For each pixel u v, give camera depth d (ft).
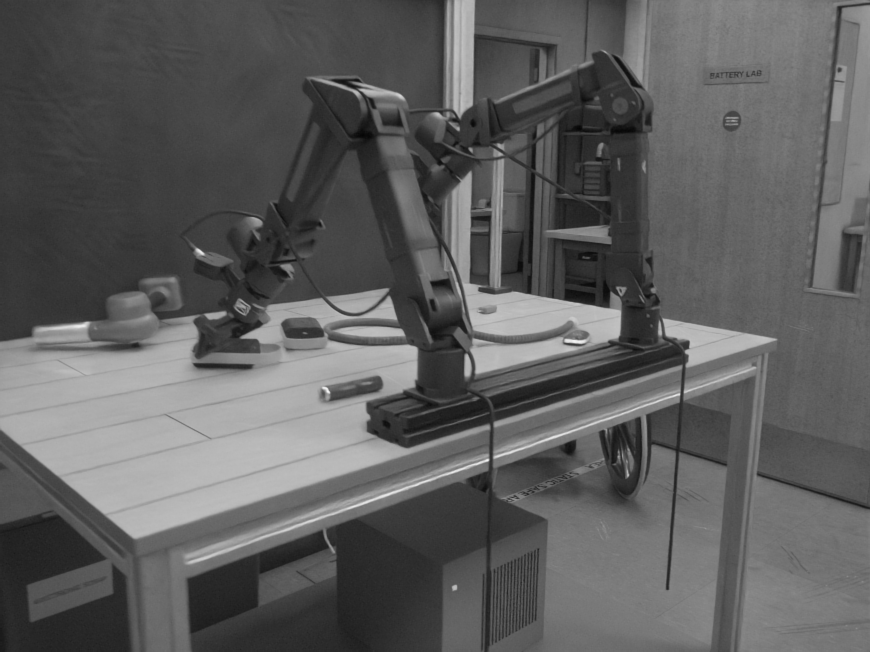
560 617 6.203
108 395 3.942
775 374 10.563
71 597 5.947
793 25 9.810
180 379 4.219
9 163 4.843
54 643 5.931
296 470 3.069
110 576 6.119
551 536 9.172
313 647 5.802
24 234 4.972
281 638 5.902
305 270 3.901
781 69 9.982
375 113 3.452
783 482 10.719
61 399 3.874
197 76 5.506
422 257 3.451
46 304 5.116
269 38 5.814
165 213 5.512
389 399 3.483
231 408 3.771
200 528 2.678
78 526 3.005
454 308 3.485
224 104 5.681
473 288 6.962
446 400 3.420
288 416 3.670
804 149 9.915
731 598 5.546
